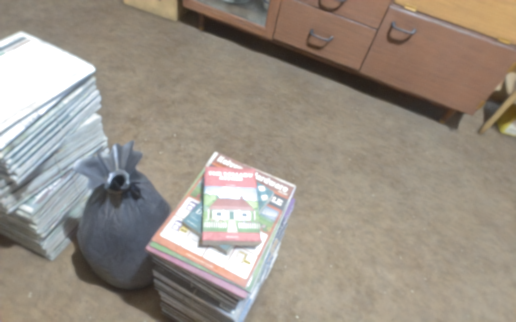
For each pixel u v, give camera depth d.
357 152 1.480
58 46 1.595
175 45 1.762
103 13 1.839
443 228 1.292
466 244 1.262
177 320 0.919
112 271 0.849
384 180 1.400
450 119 1.759
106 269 0.842
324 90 1.733
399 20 1.421
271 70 1.766
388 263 1.154
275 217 0.741
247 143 1.402
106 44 1.667
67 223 0.972
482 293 1.142
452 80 1.499
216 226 0.661
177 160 1.283
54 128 0.760
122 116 1.379
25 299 0.899
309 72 1.814
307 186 1.310
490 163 1.586
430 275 1.153
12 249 0.974
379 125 1.626
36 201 0.814
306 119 1.563
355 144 1.511
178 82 1.576
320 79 1.790
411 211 1.319
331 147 1.472
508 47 1.339
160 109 1.442
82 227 0.801
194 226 0.674
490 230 1.325
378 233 1.226
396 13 1.408
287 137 1.465
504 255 1.259
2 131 0.645
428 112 1.765
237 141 1.399
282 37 1.670
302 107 1.614
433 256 1.203
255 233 0.665
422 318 1.051
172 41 1.781
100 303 0.924
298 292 1.037
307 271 1.086
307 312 1.003
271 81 1.705
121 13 1.870
